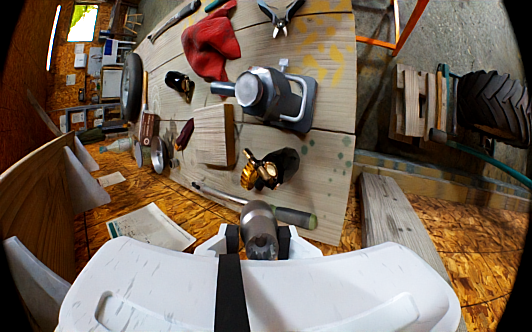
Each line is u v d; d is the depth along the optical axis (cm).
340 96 31.2
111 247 6.2
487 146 38.8
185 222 45.6
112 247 6.2
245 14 39.2
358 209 55.9
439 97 50.4
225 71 44.8
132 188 60.3
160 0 216.3
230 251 11.3
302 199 38.6
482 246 15.8
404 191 65.4
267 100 21.8
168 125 64.9
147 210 46.8
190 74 53.4
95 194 39.5
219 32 38.9
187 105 56.0
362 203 52.0
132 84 71.5
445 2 43.3
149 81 72.9
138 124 87.2
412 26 43.8
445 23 49.5
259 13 37.2
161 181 71.8
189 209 52.7
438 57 61.0
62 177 22.9
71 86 189.1
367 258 7.4
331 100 32.3
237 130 45.6
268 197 43.4
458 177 50.6
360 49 93.3
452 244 25.5
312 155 36.1
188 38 39.2
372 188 57.1
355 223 47.7
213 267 7.1
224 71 44.9
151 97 72.5
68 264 12.8
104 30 216.8
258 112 22.8
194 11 49.4
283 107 24.3
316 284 6.4
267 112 22.9
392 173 70.3
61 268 9.1
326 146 34.2
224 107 42.1
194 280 6.2
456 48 48.7
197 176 57.8
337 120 32.3
